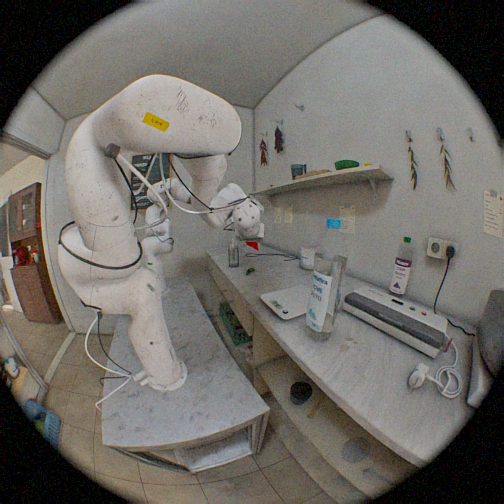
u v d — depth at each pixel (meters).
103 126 0.087
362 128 0.543
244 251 1.397
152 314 0.264
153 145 0.112
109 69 0.361
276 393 0.523
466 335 0.138
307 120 0.866
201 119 0.131
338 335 0.365
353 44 0.253
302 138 0.959
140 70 0.557
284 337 0.384
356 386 0.203
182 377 0.331
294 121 0.983
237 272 0.883
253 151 1.653
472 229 0.183
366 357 0.268
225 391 0.308
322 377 0.247
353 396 0.183
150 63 0.524
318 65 0.567
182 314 0.641
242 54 0.635
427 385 0.116
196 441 0.177
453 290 0.269
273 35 0.412
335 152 0.748
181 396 0.275
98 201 0.125
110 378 0.256
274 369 0.661
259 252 1.356
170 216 1.468
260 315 0.491
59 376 0.436
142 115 0.081
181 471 0.189
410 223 0.454
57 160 0.655
